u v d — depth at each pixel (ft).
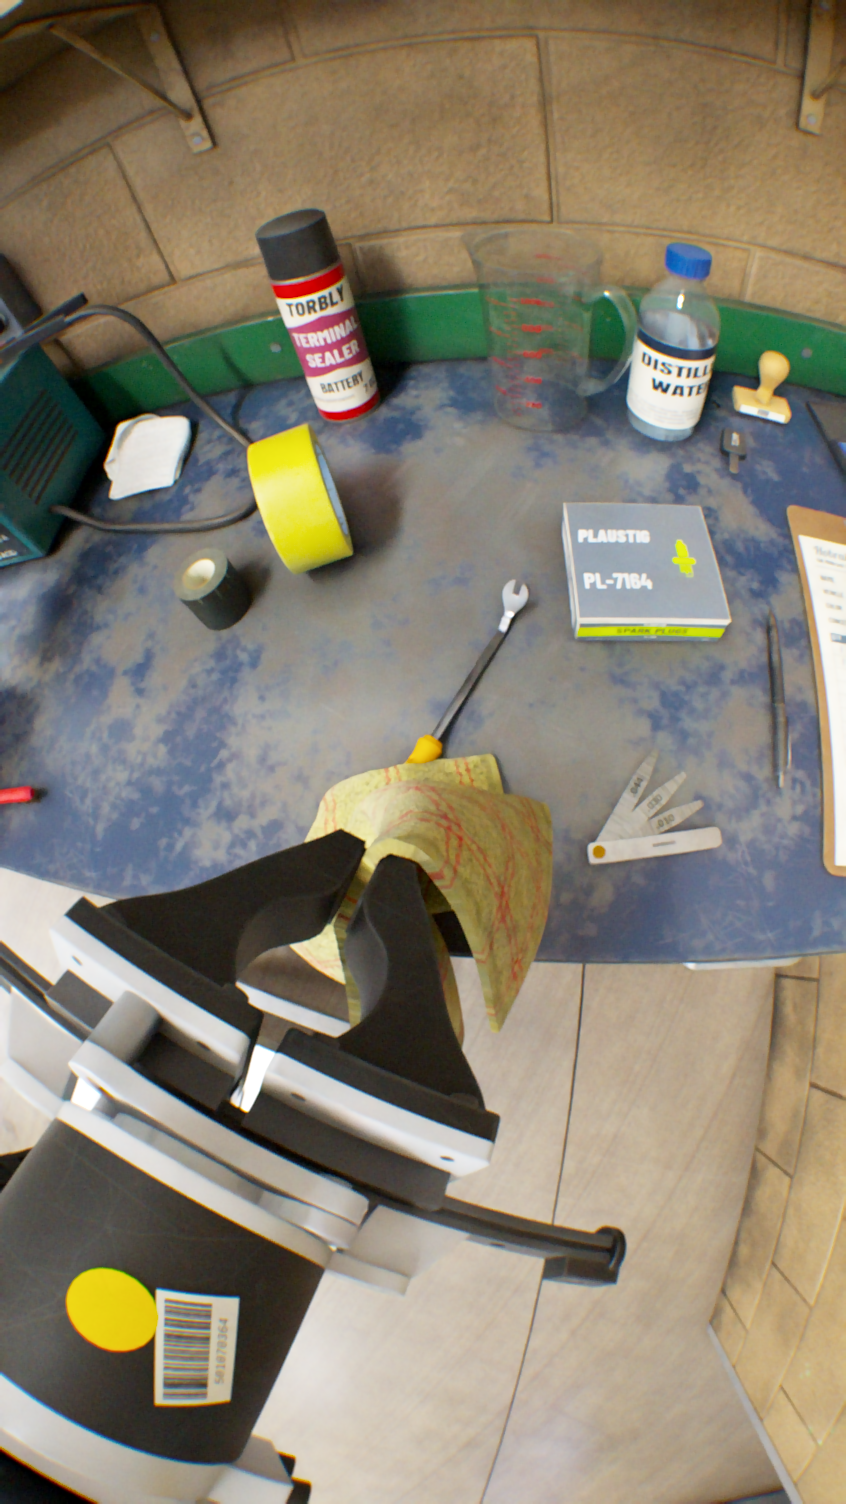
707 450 1.414
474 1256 2.834
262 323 1.578
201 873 1.216
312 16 0.553
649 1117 3.045
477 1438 1.999
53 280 1.300
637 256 1.248
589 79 0.703
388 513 1.487
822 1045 2.358
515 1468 1.751
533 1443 1.896
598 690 1.215
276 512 1.163
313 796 1.237
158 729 1.370
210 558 1.335
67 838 1.308
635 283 1.348
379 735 1.262
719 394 1.499
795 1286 1.585
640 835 1.088
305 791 1.244
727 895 1.015
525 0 0.489
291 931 0.436
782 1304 1.585
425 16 0.566
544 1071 3.303
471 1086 0.318
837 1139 1.885
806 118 0.577
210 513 1.621
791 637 1.177
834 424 1.386
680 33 0.481
